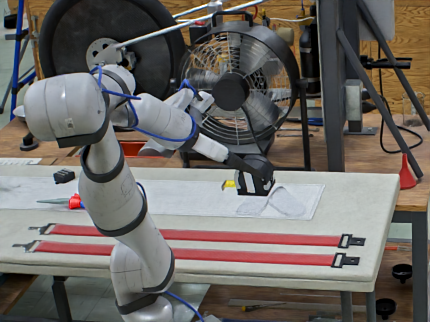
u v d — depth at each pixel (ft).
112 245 6.835
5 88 17.625
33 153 9.456
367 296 8.061
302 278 6.473
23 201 7.543
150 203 7.438
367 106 8.606
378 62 9.278
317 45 8.137
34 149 9.550
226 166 8.862
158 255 5.226
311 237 6.869
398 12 12.884
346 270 6.451
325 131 8.420
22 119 10.151
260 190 6.242
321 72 8.132
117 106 5.172
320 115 8.731
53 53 9.023
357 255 6.629
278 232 6.959
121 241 4.978
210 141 5.724
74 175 7.890
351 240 6.800
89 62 8.955
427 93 13.396
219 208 7.325
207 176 7.868
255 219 7.153
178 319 10.332
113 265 5.298
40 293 10.864
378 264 6.666
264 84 8.660
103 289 10.923
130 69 8.839
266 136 8.223
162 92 9.085
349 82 8.555
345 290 6.475
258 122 8.356
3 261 6.744
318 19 7.907
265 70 7.928
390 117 8.339
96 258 6.678
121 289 5.353
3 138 9.866
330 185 7.646
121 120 5.355
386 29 9.191
